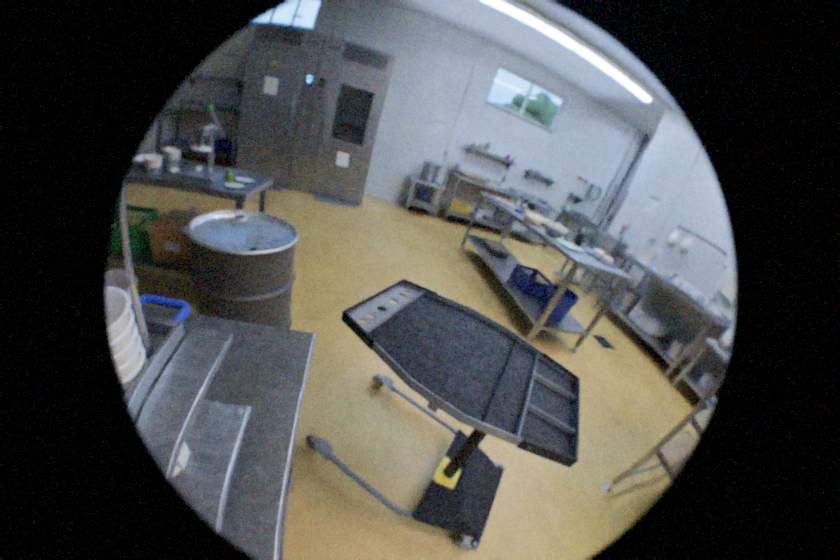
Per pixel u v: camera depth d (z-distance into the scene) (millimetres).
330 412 1365
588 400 2051
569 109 5064
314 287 2225
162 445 198
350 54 3353
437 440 1414
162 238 1442
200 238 1033
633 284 3948
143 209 1569
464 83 4610
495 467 1242
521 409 787
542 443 701
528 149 5407
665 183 3594
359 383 1574
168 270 1488
